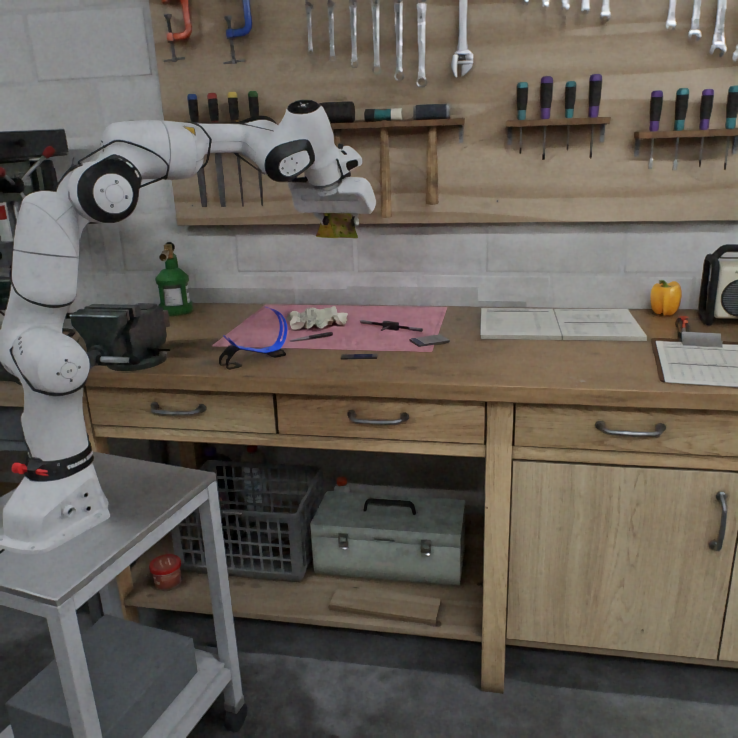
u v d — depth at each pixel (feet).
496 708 6.062
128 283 7.871
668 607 5.612
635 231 6.677
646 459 5.252
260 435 5.814
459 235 7.003
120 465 5.364
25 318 4.307
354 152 5.287
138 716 4.945
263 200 7.121
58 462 4.434
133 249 7.720
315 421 5.651
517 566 5.747
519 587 5.811
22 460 9.000
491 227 6.914
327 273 7.398
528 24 6.144
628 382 5.047
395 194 6.851
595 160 6.409
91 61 7.110
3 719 6.145
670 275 6.754
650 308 6.888
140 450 8.600
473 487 7.913
